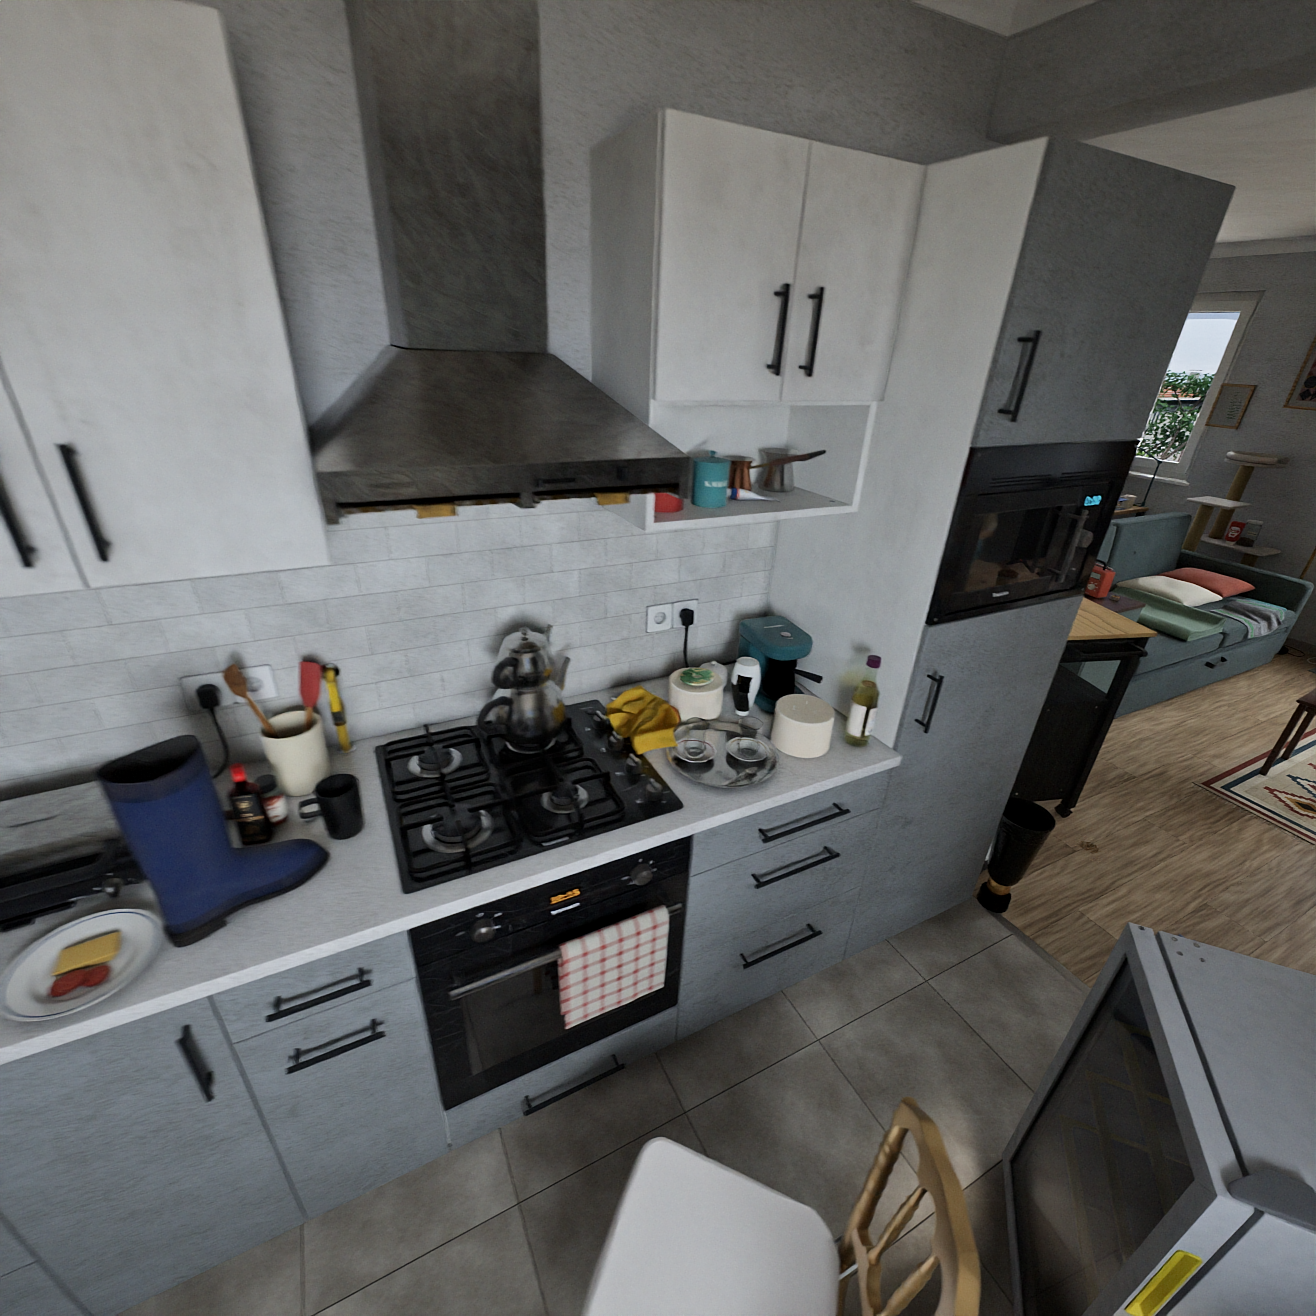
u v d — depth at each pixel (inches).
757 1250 40.80
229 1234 49.88
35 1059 36.59
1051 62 59.00
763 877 62.69
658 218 43.02
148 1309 51.23
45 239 30.45
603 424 43.51
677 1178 44.16
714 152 42.32
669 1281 39.22
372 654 59.01
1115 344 52.88
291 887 45.03
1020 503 56.48
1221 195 51.07
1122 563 168.08
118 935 40.52
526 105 39.45
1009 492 55.34
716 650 78.29
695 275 45.19
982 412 49.61
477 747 60.16
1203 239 52.32
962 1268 27.69
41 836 42.47
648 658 73.99
